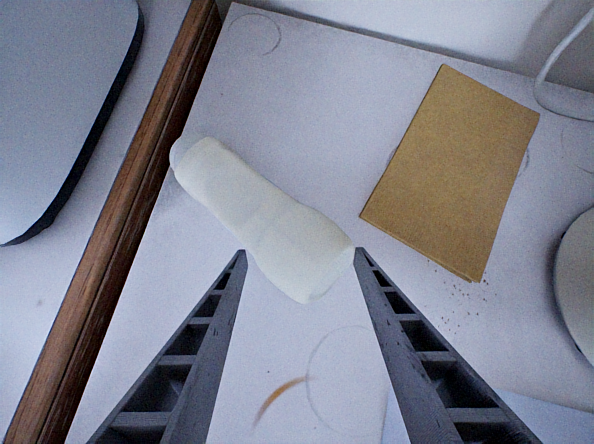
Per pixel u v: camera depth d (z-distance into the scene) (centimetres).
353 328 17.1
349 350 16.7
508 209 19.9
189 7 21.6
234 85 20.6
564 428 16.5
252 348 16.4
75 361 16.3
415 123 20.4
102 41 16.0
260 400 15.7
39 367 14.9
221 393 15.7
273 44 21.8
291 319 16.9
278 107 20.5
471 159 20.0
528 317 18.1
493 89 22.4
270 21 22.3
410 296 17.8
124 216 17.7
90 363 17.8
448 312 17.8
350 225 18.7
